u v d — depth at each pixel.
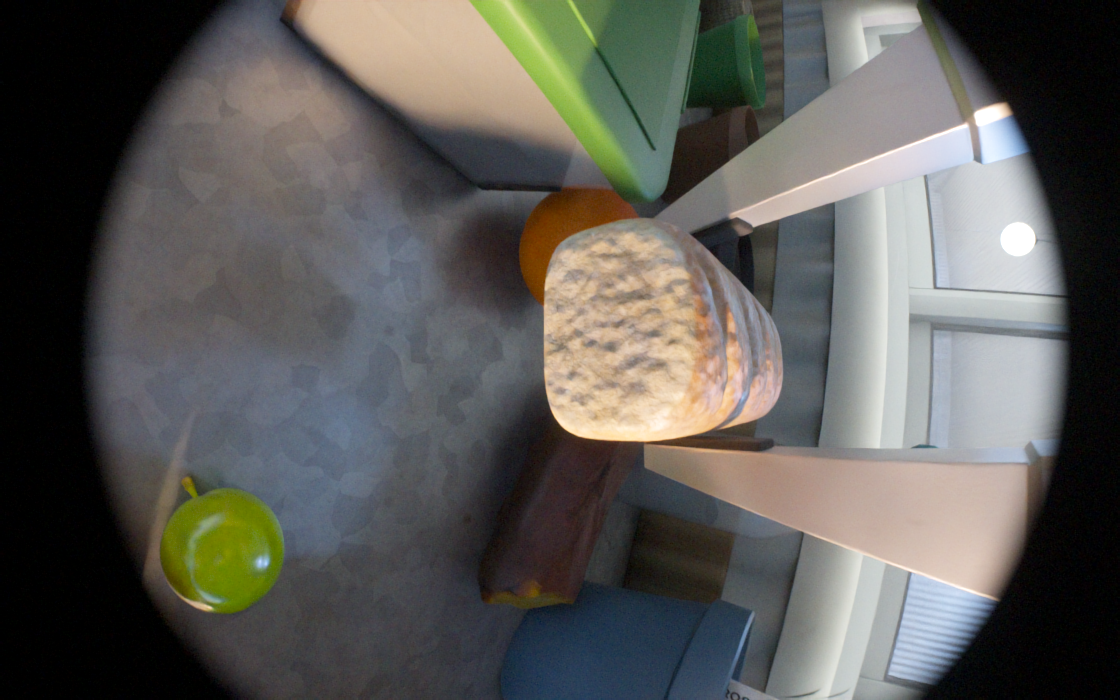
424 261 0.176
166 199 0.092
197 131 0.096
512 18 0.083
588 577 0.332
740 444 0.081
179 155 0.093
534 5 0.084
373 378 0.160
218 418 0.111
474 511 0.214
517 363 0.235
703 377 0.065
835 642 0.299
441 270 0.185
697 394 0.065
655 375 0.066
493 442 0.223
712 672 0.182
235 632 0.111
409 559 0.179
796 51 0.545
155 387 0.095
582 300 0.076
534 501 0.208
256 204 0.115
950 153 0.053
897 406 0.354
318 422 0.141
